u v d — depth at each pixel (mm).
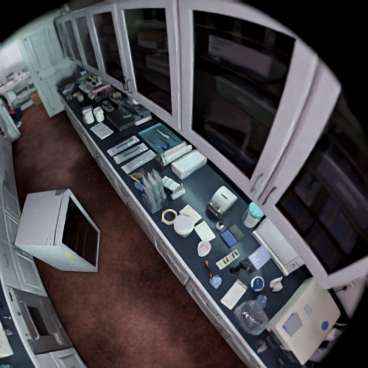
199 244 1113
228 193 1237
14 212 2156
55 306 1884
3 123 2819
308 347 668
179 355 1575
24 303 1270
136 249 2150
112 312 1841
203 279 1126
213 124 832
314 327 721
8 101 3672
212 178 1458
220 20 516
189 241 1248
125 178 1523
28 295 1471
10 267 1445
